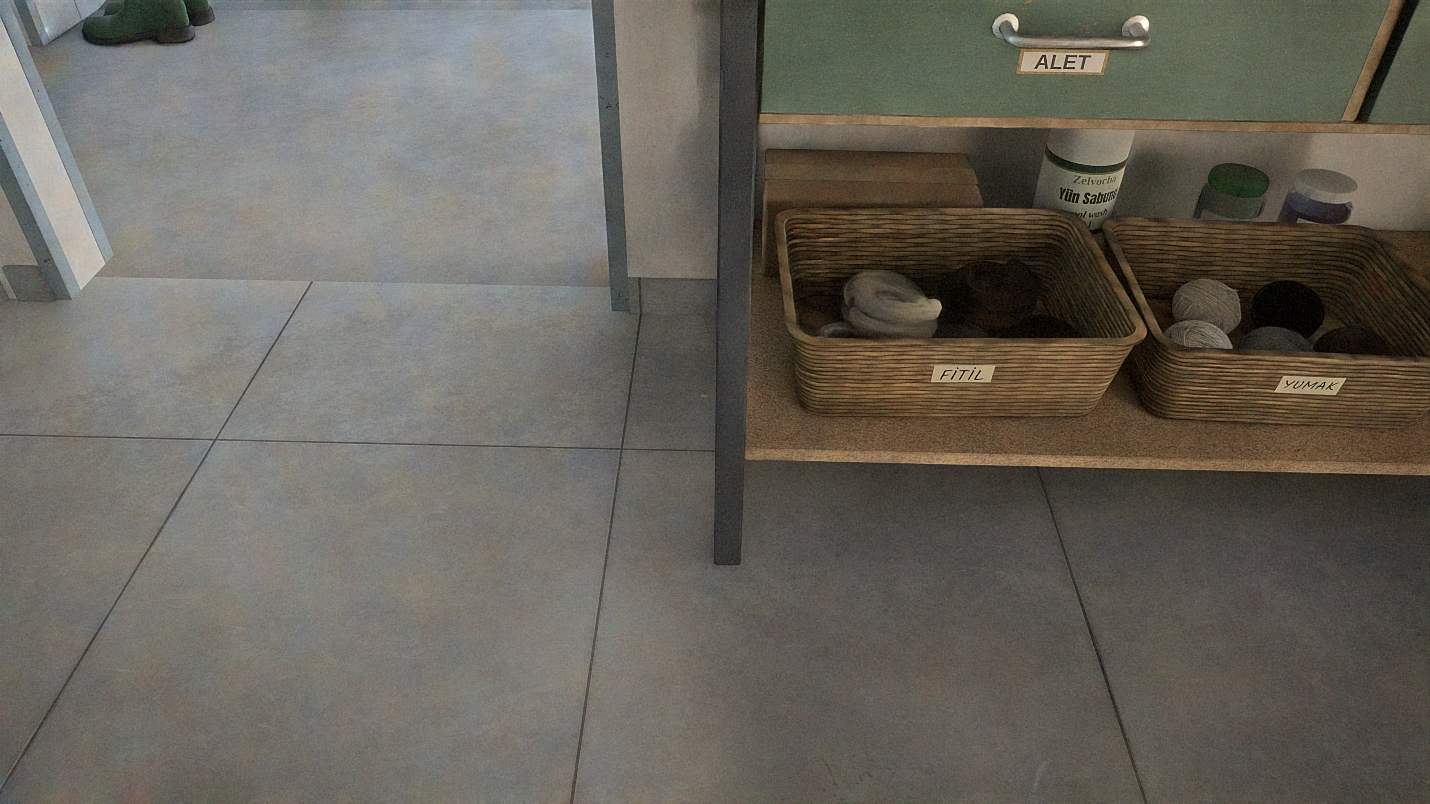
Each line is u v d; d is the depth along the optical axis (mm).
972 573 1313
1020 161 1579
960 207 1402
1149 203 1618
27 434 1514
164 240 1953
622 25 1465
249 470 1456
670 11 1451
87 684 1176
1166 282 1421
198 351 1677
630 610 1264
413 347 1689
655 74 1509
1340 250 1382
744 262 1033
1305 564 1328
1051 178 1437
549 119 2392
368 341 1701
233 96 2487
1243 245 1387
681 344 1699
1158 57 886
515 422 1541
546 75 2601
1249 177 1458
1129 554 1340
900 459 1200
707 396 1592
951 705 1160
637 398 1588
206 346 1688
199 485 1432
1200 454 1195
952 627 1246
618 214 1655
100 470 1455
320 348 1685
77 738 1122
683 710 1153
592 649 1218
